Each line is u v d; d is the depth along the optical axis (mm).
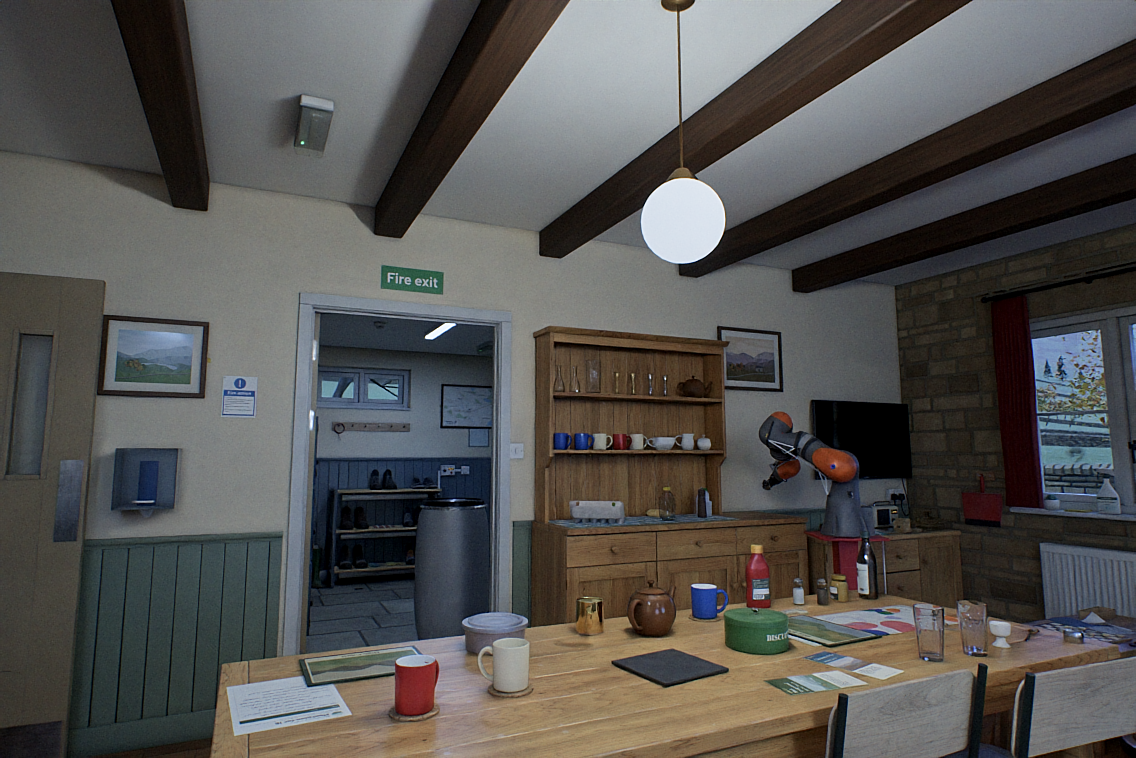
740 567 3818
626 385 4141
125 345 3075
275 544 3251
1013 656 1722
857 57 2011
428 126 2536
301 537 3310
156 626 3012
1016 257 4486
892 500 5017
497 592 3699
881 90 2472
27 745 2638
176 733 2995
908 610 2225
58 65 2315
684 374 4334
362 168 3147
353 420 7049
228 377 3246
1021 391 4336
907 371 5186
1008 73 2362
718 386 4251
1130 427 3989
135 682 2958
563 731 1255
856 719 1345
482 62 2023
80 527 2780
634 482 4092
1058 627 3300
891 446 5022
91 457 2983
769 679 1541
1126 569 3751
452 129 2440
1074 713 1512
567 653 1747
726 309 4588
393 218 3359
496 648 1461
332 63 2302
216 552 3142
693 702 1402
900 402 5217
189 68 2205
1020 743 1433
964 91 2479
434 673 1351
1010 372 4395
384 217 3358
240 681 1531
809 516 4695
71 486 2782
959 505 4755
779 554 3946
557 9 1782
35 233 2984
